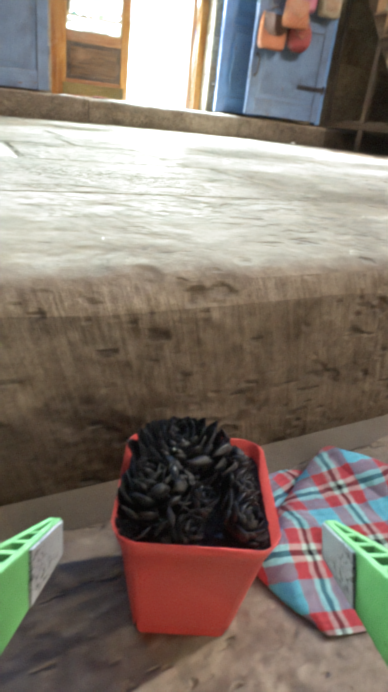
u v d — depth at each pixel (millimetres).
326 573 314
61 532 163
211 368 371
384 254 446
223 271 352
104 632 274
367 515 362
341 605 300
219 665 263
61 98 3404
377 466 391
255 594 307
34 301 290
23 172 683
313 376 432
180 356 352
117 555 324
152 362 343
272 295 366
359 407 489
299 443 456
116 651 264
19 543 137
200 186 741
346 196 839
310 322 397
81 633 272
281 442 454
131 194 601
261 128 4193
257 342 380
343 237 487
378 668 270
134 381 344
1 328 285
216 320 351
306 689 256
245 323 365
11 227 378
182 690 249
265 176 1022
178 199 596
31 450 333
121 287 313
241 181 875
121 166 897
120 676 252
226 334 361
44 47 3361
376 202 808
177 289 330
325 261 402
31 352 300
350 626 289
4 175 637
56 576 304
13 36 3253
